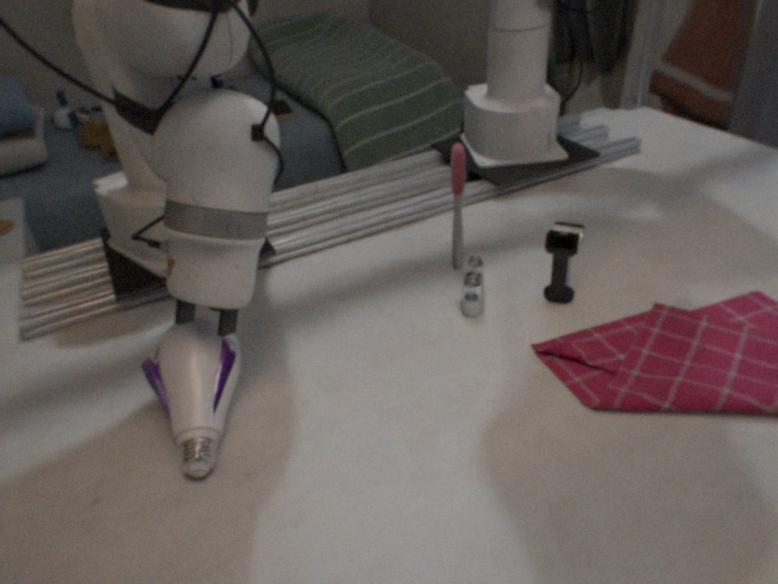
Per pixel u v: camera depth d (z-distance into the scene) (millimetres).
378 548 410
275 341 601
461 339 585
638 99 1068
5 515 453
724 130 1557
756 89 1543
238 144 431
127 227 670
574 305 617
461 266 684
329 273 698
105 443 505
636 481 440
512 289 648
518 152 841
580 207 789
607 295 628
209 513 442
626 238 718
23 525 445
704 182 824
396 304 639
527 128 822
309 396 534
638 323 583
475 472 455
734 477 438
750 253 674
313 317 630
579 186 840
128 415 530
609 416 492
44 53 2521
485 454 469
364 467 466
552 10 1812
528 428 487
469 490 443
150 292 672
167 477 471
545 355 556
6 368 595
